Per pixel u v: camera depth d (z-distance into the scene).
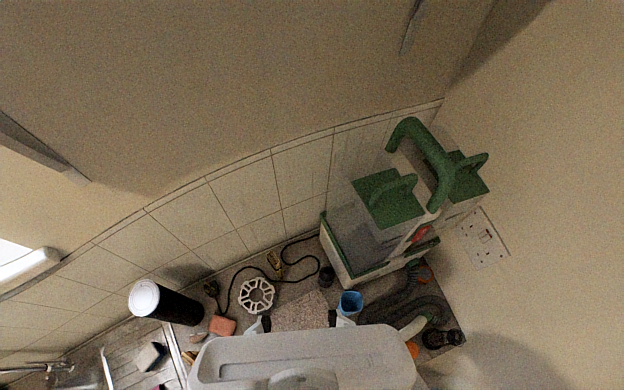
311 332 0.165
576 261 0.247
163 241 0.394
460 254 0.453
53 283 0.331
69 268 0.323
